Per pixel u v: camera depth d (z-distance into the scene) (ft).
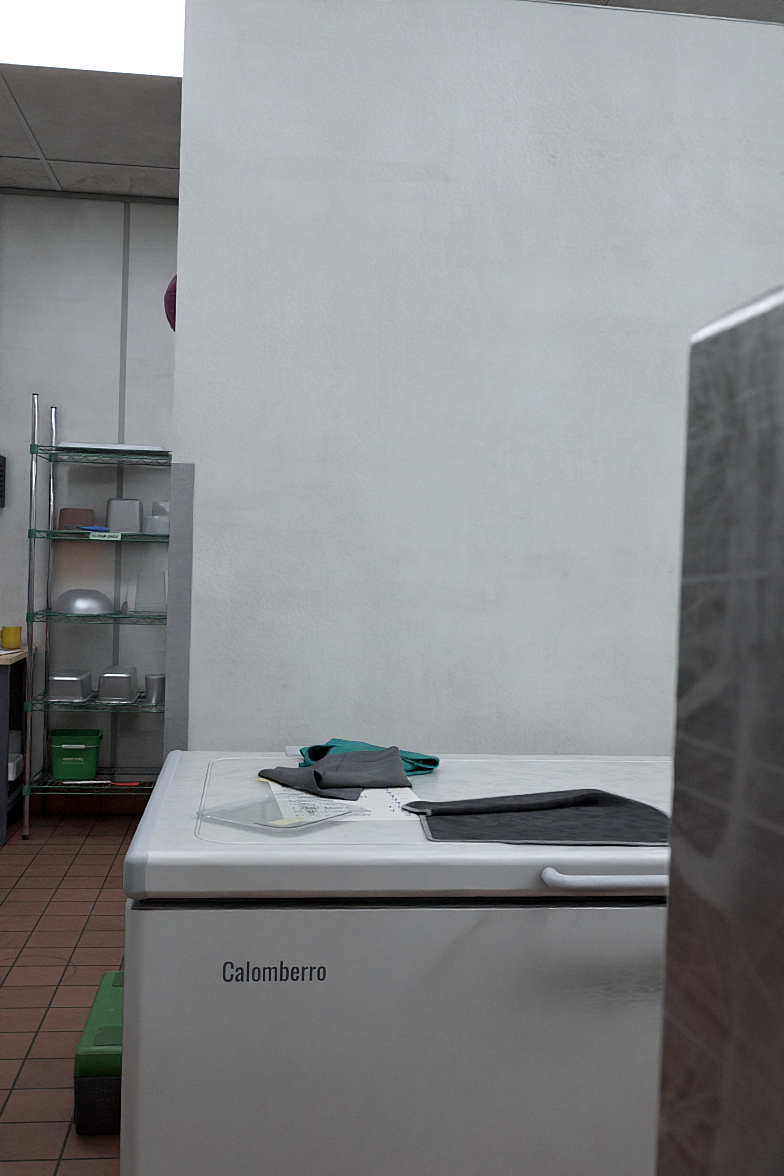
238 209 6.546
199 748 6.623
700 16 6.830
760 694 0.542
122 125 13.809
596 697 6.901
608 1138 4.424
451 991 4.328
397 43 6.623
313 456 6.646
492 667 6.817
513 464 6.791
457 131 6.683
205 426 6.565
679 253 6.870
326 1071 4.280
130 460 16.711
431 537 6.746
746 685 0.557
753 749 0.548
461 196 6.699
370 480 6.691
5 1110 7.921
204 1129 4.232
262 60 6.533
